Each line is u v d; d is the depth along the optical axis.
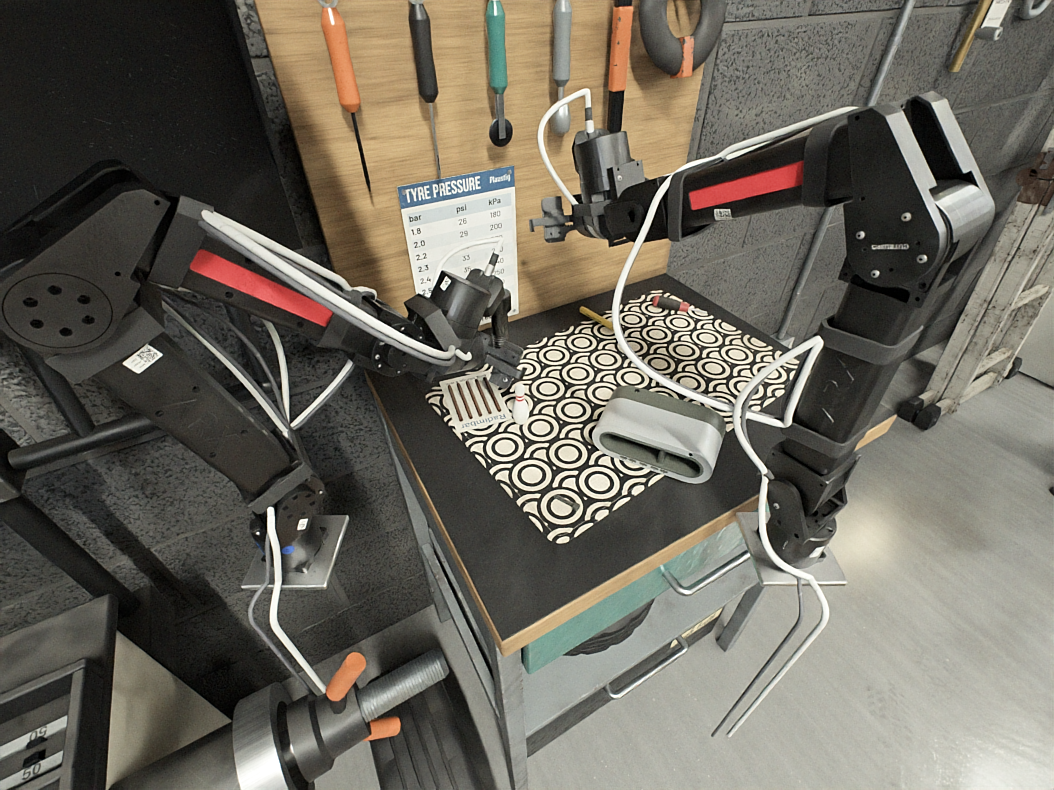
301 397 0.851
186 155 0.522
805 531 0.498
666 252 1.065
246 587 0.545
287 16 0.547
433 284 0.596
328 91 0.605
